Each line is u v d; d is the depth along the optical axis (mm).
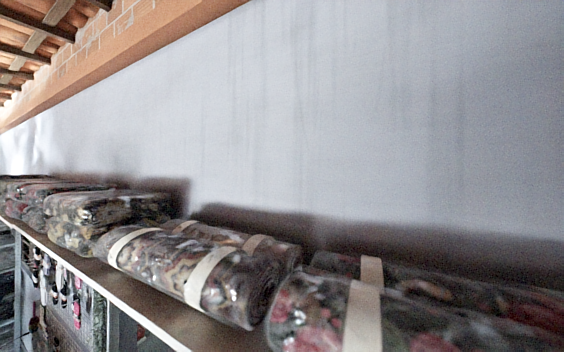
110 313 1014
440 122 355
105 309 1050
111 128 1024
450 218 348
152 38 738
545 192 294
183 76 727
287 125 510
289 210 506
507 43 314
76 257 511
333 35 452
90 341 1149
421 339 180
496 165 320
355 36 428
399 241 386
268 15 541
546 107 294
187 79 715
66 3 1030
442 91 354
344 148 439
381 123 402
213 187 645
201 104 676
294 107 500
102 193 667
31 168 1881
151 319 299
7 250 1983
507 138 313
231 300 265
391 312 208
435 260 358
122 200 559
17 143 2211
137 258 385
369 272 313
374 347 178
